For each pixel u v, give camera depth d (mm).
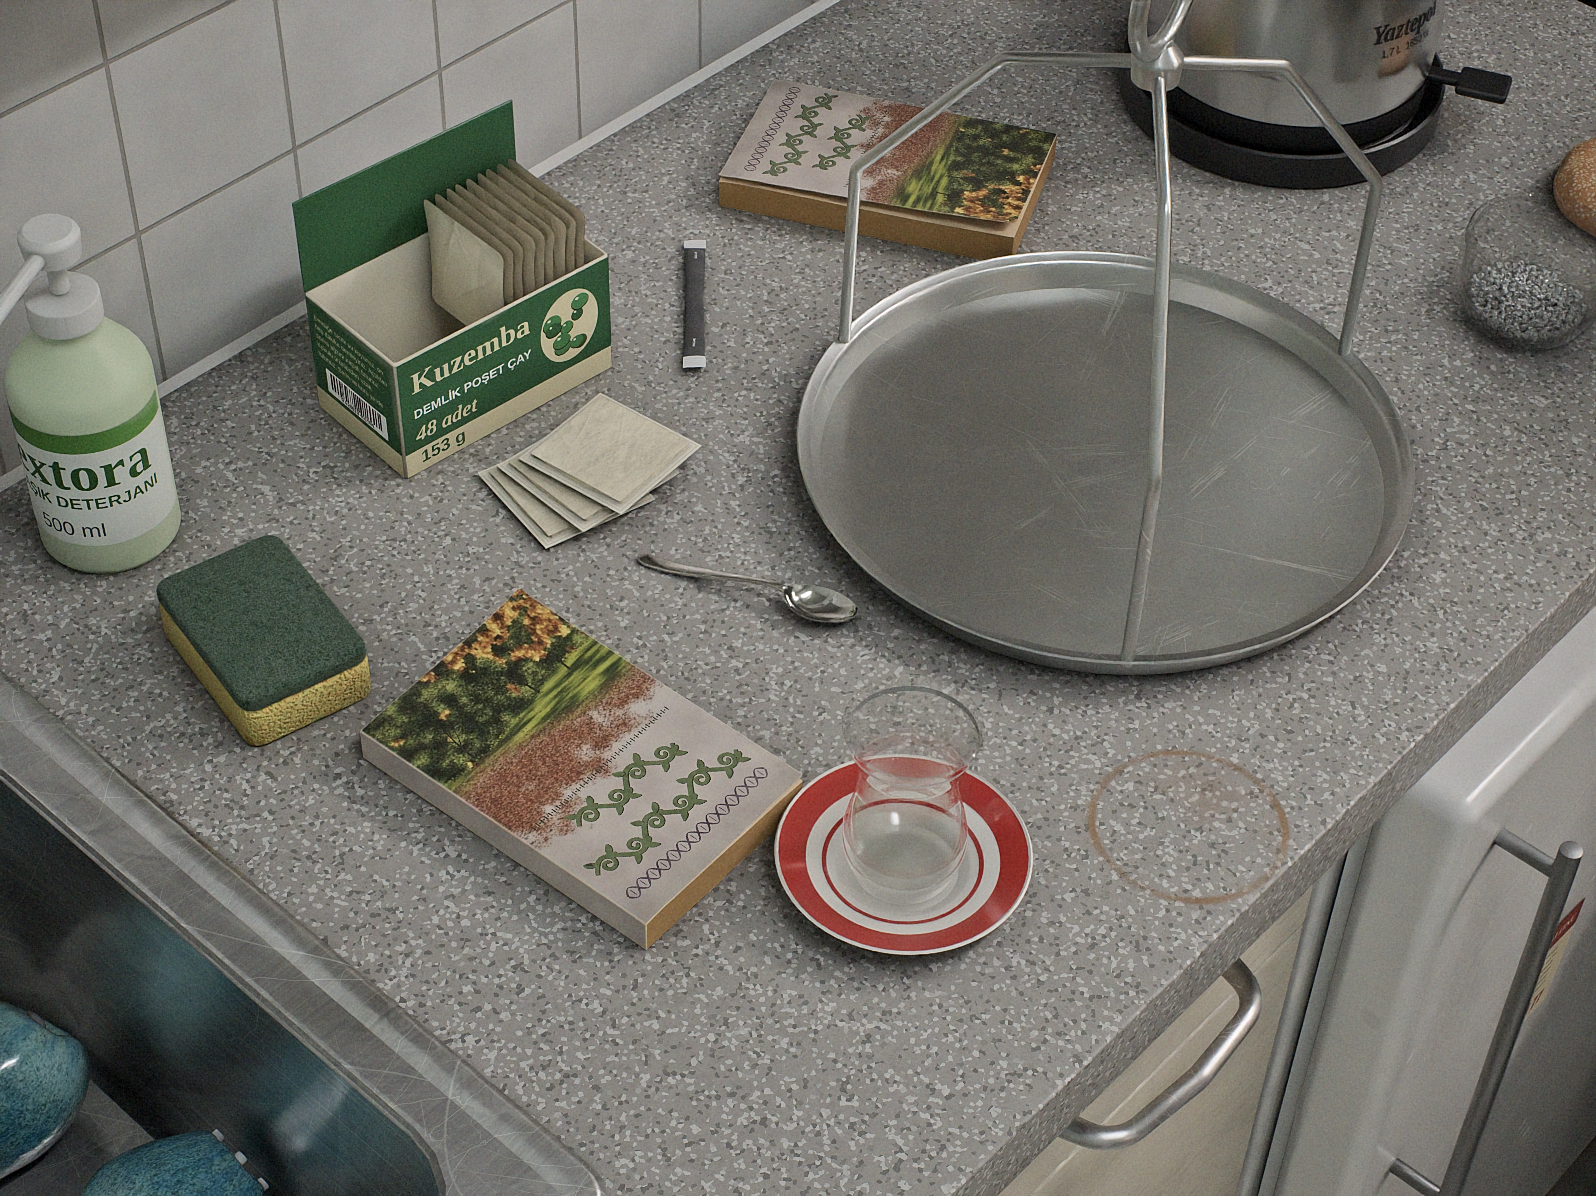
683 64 1600
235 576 1262
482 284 1351
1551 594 1321
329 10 1356
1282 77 1511
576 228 1363
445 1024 1123
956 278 1456
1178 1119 1415
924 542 1331
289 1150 1183
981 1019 1132
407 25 1404
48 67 1239
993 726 1250
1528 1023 1684
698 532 1337
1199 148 1554
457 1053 1113
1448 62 1649
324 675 1224
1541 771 1376
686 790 1190
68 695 1249
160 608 1262
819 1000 1137
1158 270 1168
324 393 1384
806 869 1172
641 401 1407
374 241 1358
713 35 1608
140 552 1301
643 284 1476
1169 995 1157
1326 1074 1506
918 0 1683
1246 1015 1271
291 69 1357
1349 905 1433
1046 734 1247
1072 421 1398
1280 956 1406
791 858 1173
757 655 1279
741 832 1175
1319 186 1551
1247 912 1182
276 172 1386
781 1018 1130
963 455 1377
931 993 1141
